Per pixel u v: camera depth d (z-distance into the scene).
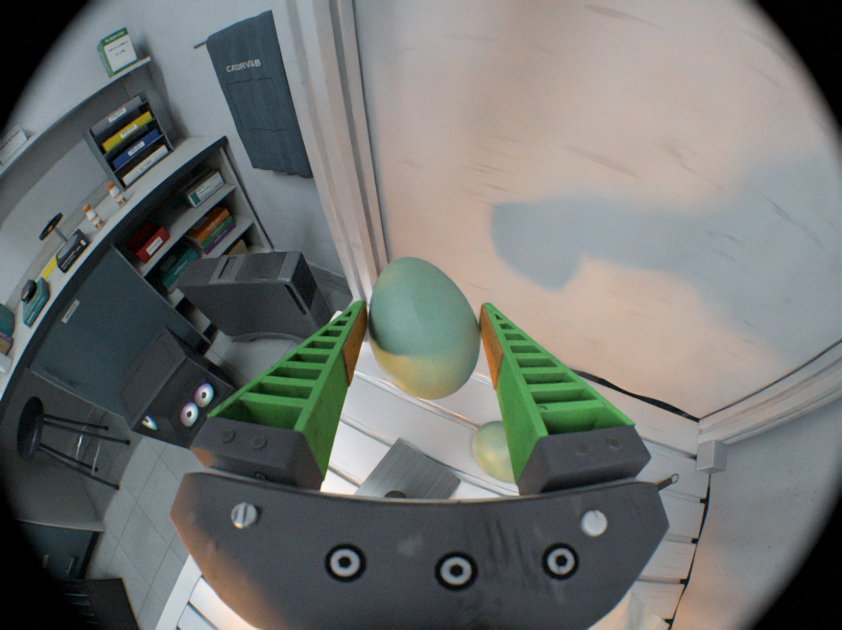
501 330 0.123
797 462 0.119
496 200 0.225
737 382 0.221
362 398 0.352
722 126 0.091
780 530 0.097
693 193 0.133
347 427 0.332
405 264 0.143
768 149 0.078
